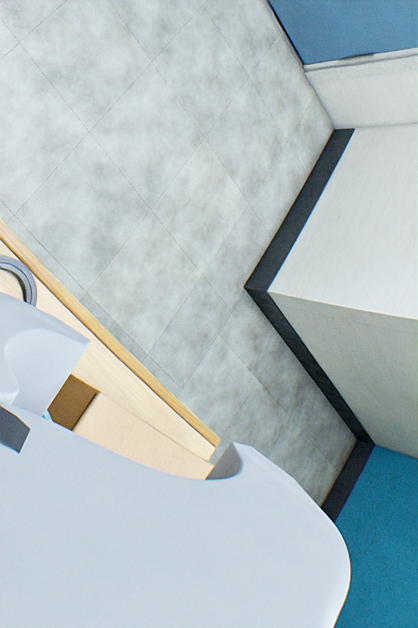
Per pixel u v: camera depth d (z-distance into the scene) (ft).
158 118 5.328
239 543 0.183
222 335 5.617
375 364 5.184
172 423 2.107
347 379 5.882
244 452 0.329
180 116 5.491
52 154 4.650
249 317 5.870
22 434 0.190
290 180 6.420
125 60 5.159
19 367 0.328
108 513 0.167
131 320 4.970
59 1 4.805
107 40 5.061
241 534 0.191
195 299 5.431
